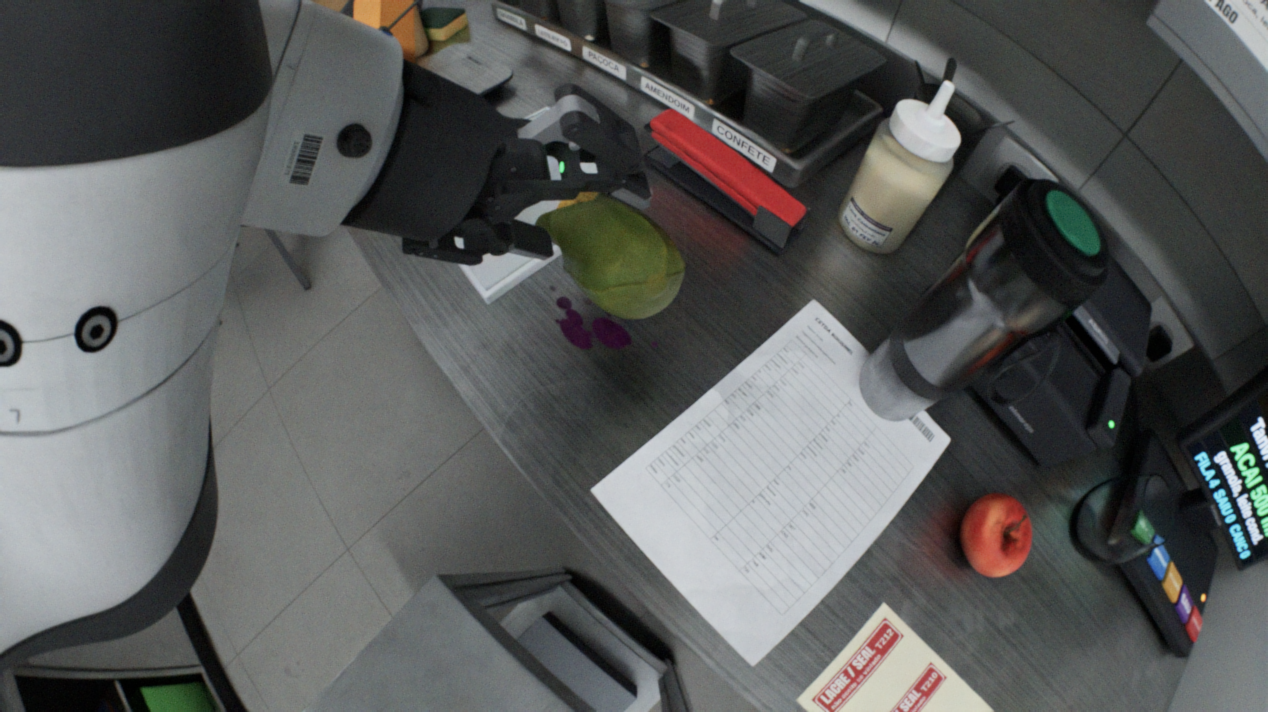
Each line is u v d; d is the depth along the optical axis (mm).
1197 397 329
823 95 381
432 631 369
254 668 901
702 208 449
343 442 1227
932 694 272
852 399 374
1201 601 245
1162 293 331
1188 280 296
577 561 1138
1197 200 242
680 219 442
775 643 297
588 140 195
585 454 351
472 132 168
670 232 435
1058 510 333
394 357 1344
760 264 424
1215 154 196
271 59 87
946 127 319
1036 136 385
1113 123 291
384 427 1254
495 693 349
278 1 86
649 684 891
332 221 141
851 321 404
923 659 286
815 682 283
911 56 447
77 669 308
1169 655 246
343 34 108
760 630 301
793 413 368
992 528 280
